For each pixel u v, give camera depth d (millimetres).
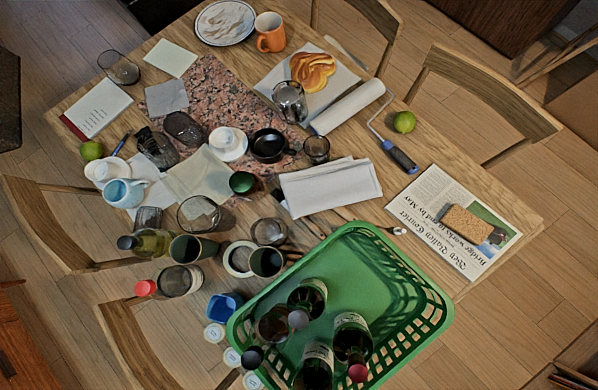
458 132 1566
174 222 820
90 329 1518
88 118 914
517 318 1344
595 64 1578
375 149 812
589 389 1058
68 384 1466
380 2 862
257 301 665
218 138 818
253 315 736
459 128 1570
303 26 924
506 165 1504
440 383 1316
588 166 1463
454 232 732
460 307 1378
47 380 1245
